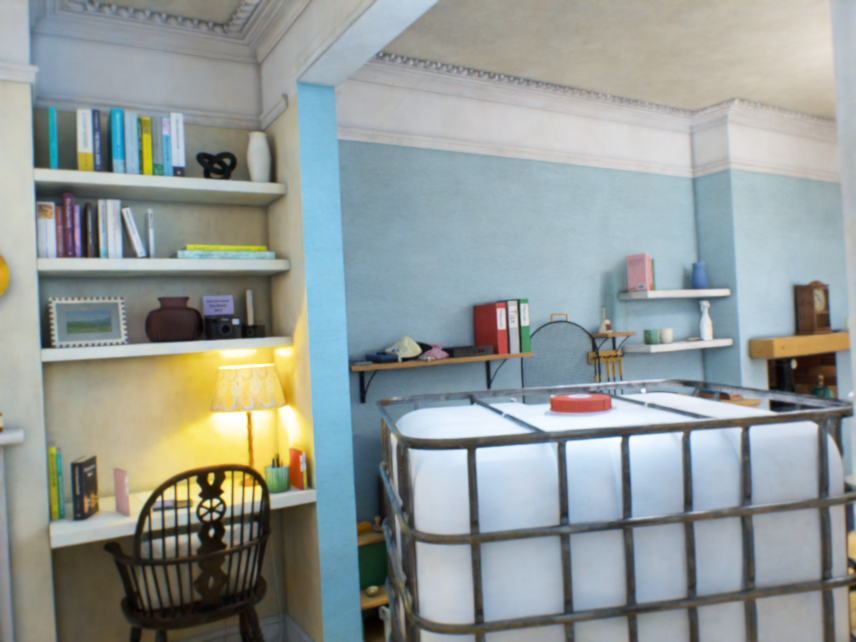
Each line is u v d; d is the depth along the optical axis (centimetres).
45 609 238.1
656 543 162.9
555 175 407.9
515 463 161.1
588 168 422.2
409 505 166.0
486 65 350.3
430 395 255.4
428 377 357.7
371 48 244.8
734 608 165.5
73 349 246.0
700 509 164.6
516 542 157.8
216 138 304.8
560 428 181.0
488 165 382.4
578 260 415.2
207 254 272.2
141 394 285.1
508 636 157.2
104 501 269.1
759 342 444.3
